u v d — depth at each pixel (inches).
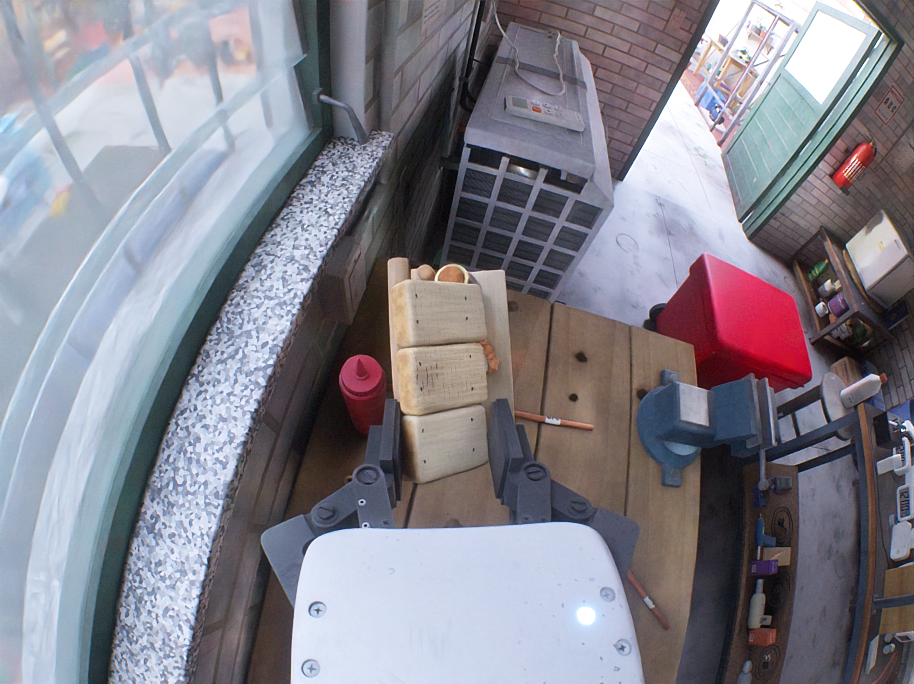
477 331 7.63
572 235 28.40
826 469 64.59
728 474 61.20
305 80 15.21
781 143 81.73
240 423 11.68
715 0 47.21
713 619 47.12
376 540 4.27
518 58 30.40
